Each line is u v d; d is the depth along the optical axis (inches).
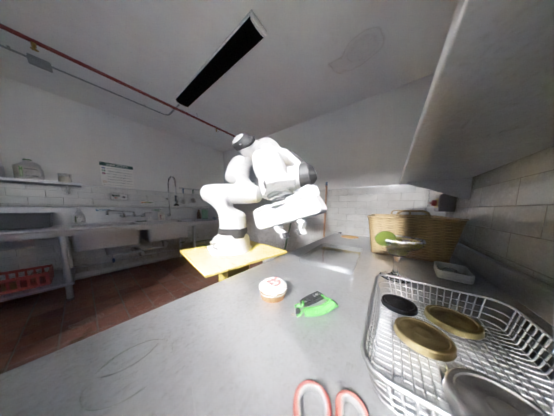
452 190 26.18
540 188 13.29
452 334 9.70
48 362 7.76
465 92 7.01
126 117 76.38
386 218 25.34
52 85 56.59
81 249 55.69
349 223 68.78
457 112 8.45
